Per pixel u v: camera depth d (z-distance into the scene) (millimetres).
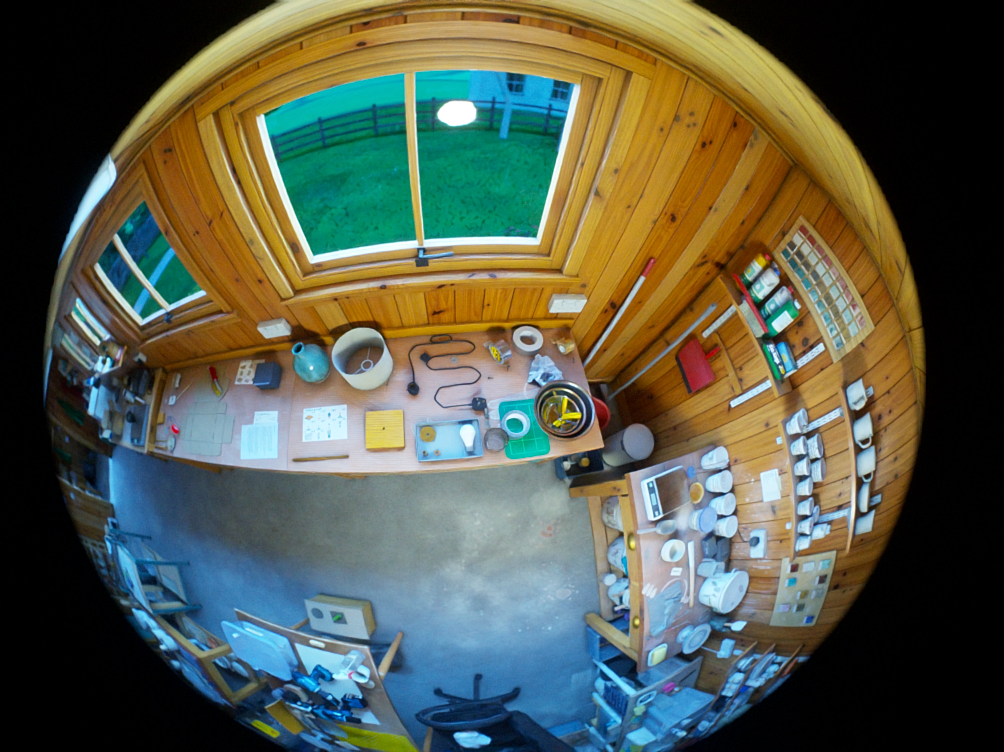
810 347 502
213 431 906
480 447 1019
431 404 1085
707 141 385
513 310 1165
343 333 1136
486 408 1082
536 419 977
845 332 301
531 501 1715
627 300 1107
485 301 1090
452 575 1448
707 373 1092
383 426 1007
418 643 1155
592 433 1073
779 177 364
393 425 1013
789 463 488
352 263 854
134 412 739
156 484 1212
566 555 1543
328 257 814
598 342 1410
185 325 766
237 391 1020
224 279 668
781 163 299
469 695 901
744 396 882
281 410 1010
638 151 491
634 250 867
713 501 918
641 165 534
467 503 1686
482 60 294
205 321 782
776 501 607
